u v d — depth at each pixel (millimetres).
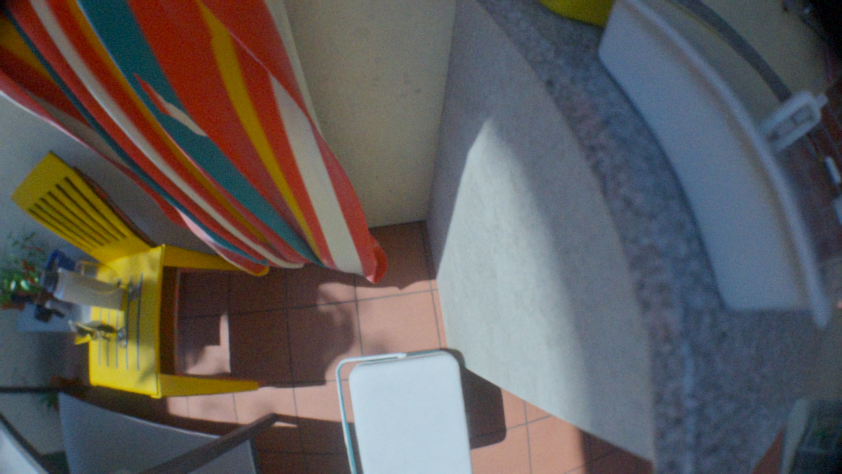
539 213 222
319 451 811
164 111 209
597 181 130
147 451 566
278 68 227
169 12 138
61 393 575
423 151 647
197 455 409
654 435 86
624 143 107
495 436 824
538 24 144
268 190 450
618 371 132
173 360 504
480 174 361
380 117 513
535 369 258
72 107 168
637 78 102
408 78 423
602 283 149
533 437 815
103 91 146
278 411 853
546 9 158
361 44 340
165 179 304
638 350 116
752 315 76
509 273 312
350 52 351
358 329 951
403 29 323
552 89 147
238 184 378
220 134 308
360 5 273
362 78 408
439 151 607
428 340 937
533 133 203
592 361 161
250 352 919
